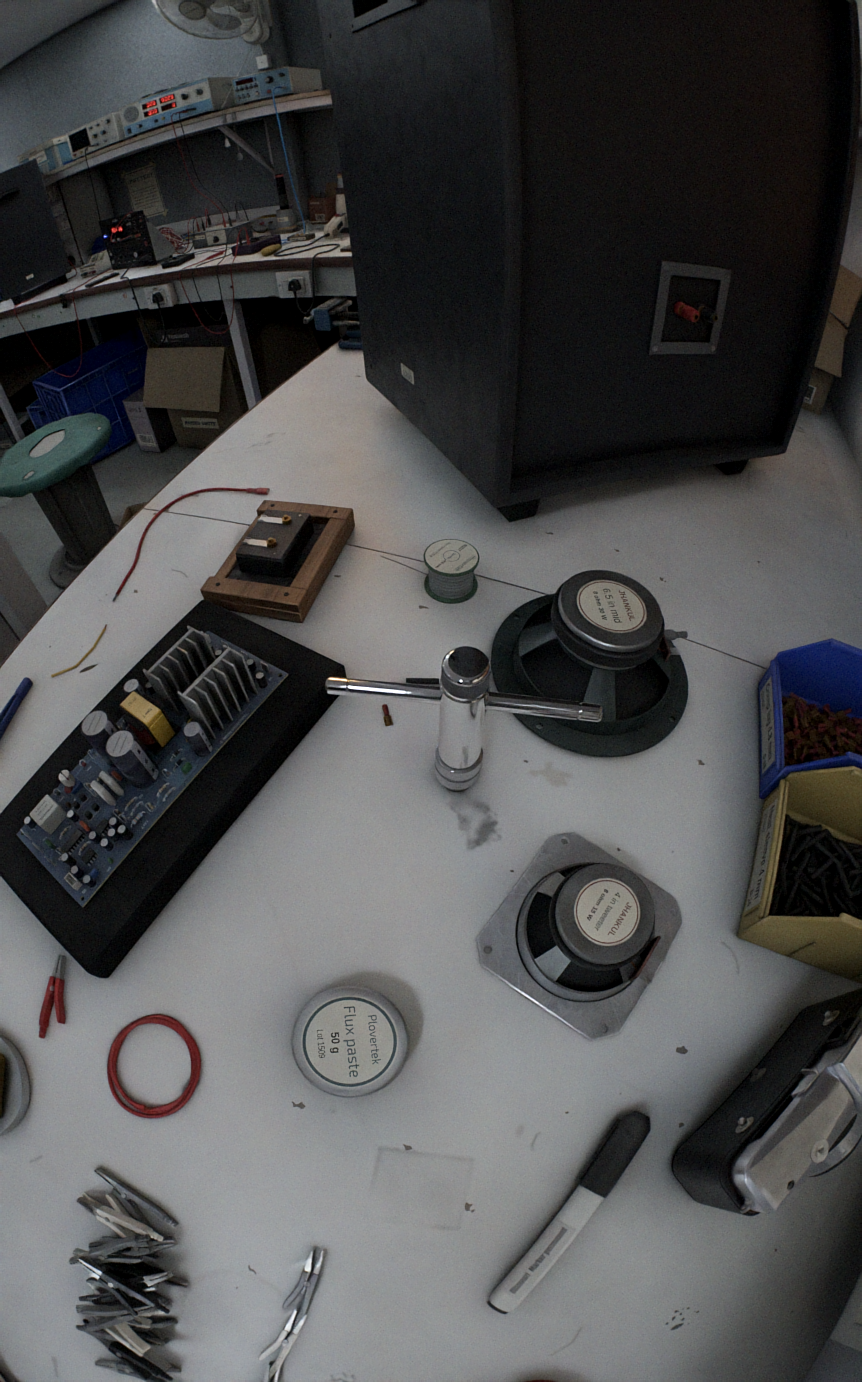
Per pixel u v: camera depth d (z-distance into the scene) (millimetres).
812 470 562
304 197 1705
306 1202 254
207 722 372
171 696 401
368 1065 275
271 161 1602
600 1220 228
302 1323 206
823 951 261
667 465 475
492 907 338
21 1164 265
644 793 365
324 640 462
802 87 140
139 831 358
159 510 593
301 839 375
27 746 439
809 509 517
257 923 347
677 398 432
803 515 511
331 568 502
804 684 370
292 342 1962
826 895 290
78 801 374
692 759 374
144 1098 291
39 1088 294
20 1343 185
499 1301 199
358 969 327
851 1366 89
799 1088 190
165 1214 247
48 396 2093
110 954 322
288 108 1150
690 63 152
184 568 531
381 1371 187
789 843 314
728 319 364
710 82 164
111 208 1942
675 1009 288
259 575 488
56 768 395
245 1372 188
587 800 368
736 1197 173
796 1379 115
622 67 166
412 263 386
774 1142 174
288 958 334
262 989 325
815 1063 201
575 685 395
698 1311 177
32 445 1525
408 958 327
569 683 397
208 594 478
